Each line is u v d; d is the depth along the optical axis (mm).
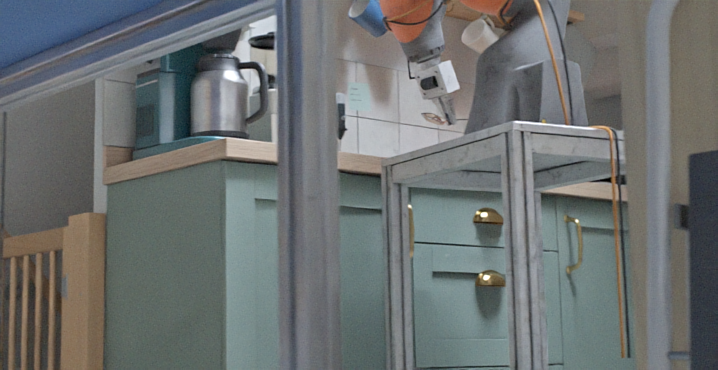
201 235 2416
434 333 2695
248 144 2392
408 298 2465
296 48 1128
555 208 3016
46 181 3691
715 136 1159
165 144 2595
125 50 1361
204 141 2525
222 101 2578
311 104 1119
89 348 2645
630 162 1231
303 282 1090
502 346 2821
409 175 2429
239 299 2356
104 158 2713
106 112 2735
